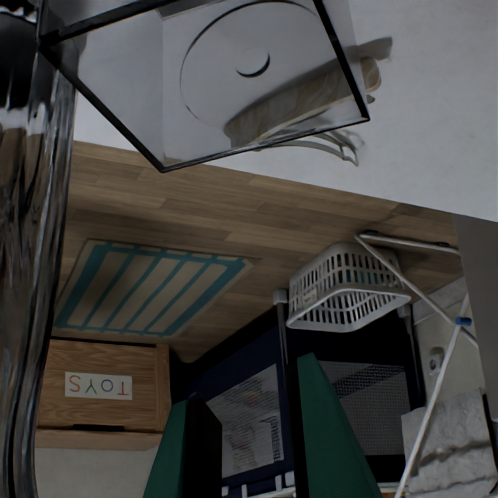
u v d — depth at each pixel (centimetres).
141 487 335.9
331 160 39.9
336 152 37.2
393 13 29.1
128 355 316.8
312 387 8.3
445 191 44.2
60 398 294.8
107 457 334.5
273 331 269.4
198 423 8.8
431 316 288.6
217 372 311.0
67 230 213.9
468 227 85.7
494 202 46.1
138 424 305.8
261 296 278.0
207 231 221.6
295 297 252.4
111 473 332.2
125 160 180.2
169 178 190.2
